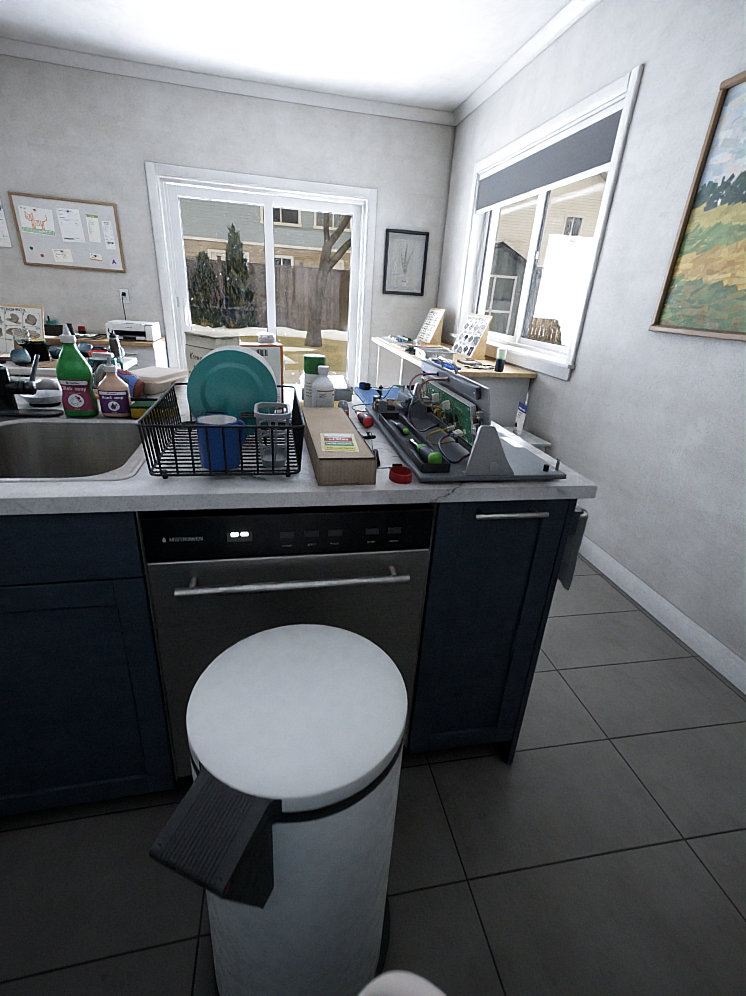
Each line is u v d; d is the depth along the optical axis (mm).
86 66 3719
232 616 1042
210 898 804
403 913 1093
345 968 828
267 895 671
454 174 4392
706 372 1911
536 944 1060
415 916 1090
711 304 1874
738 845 1284
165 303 4434
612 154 2387
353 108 4134
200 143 4035
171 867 568
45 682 1029
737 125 1771
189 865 563
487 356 3805
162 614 1006
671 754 1523
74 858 1160
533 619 1228
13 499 832
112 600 973
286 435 975
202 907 1084
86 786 1156
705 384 1916
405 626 1151
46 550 905
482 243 4086
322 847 666
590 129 2589
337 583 997
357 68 3538
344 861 701
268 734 683
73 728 1091
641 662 1902
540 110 3017
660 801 1378
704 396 1921
